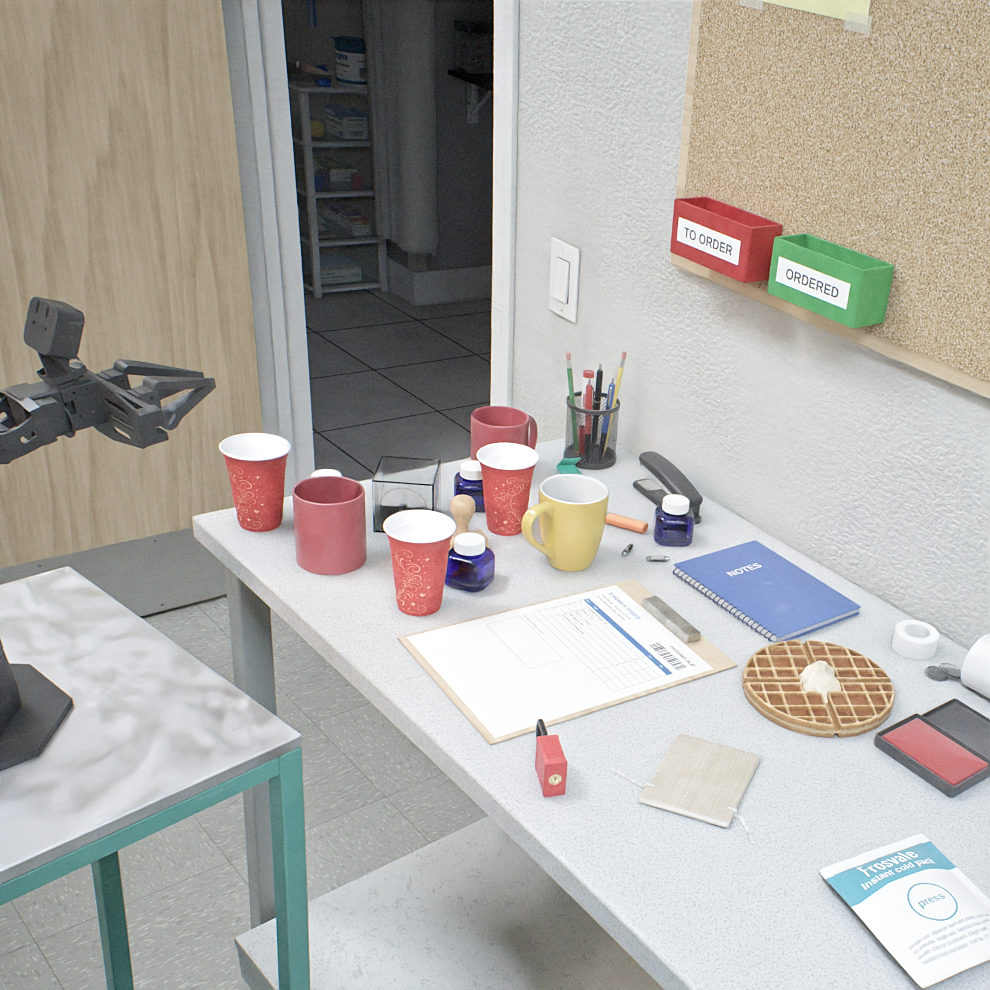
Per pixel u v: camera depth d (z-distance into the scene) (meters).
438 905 1.963
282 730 1.319
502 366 2.154
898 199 1.442
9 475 2.640
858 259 1.501
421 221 4.803
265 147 2.750
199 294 2.738
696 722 1.340
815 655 1.458
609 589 1.563
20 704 1.293
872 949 1.082
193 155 2.616
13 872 1.125
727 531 1.755
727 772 1.258
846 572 1.678
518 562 1.603
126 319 2.660
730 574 1.619
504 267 2.071
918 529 1.564
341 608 1.457
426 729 1.276
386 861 2.363
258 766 1.292
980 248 1.377
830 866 1.145
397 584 1.444
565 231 1.945
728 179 1.634
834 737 1.347
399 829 2.442
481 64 4.884
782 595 1.587
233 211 2.714
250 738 1.302
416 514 1.462
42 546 2.746
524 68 1.915
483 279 5.400
